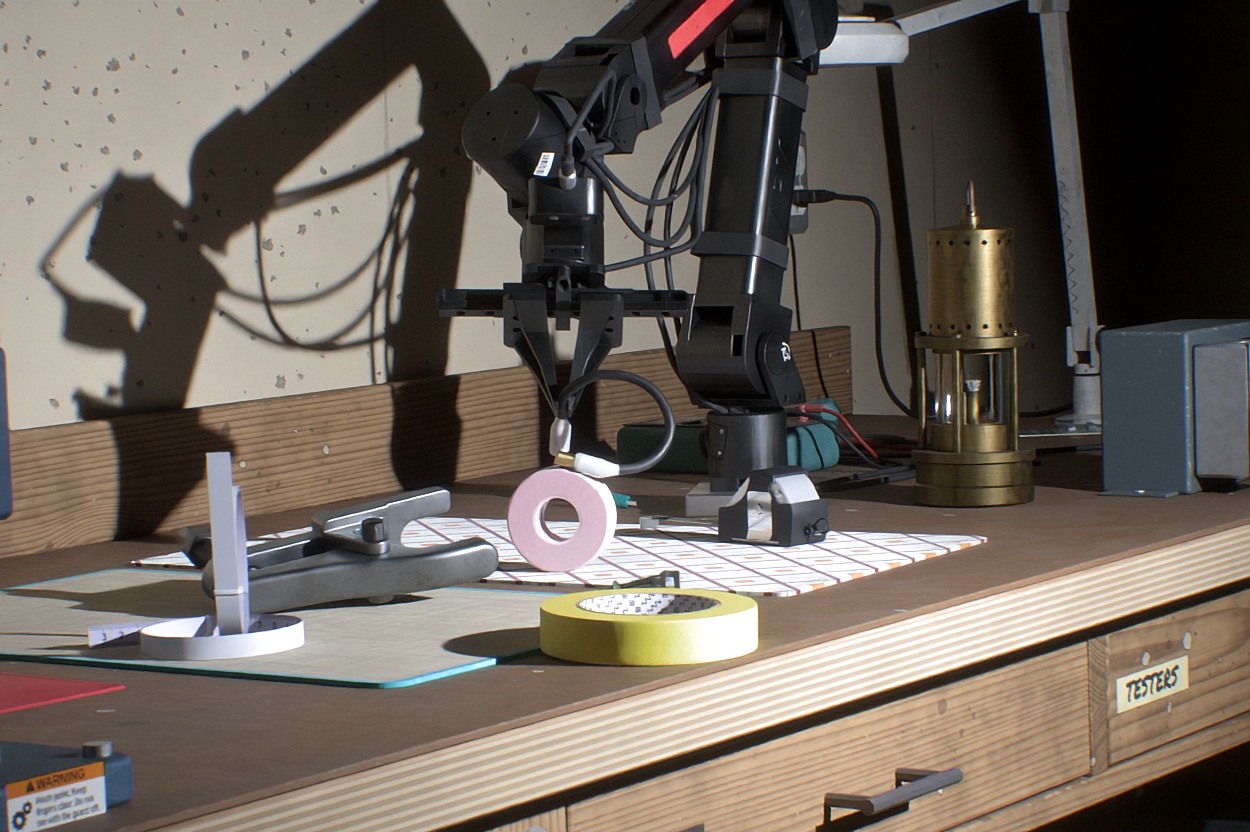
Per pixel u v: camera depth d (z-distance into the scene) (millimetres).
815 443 2808
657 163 3125
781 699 1860
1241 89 3923
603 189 2331
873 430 3195
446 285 2859
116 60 2514
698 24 2427
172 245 2570
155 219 2554
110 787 1455
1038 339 3774
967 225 2521
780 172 2522
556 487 2188
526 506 2193
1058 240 3810
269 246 2665
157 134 2554
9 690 1786
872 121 3455
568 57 2363
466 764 1619
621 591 1908
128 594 2155
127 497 2500
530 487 2191
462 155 2874
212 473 1841
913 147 3528
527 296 2253
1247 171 3928
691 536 2368
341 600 2090
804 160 3228
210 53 2602
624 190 2352
